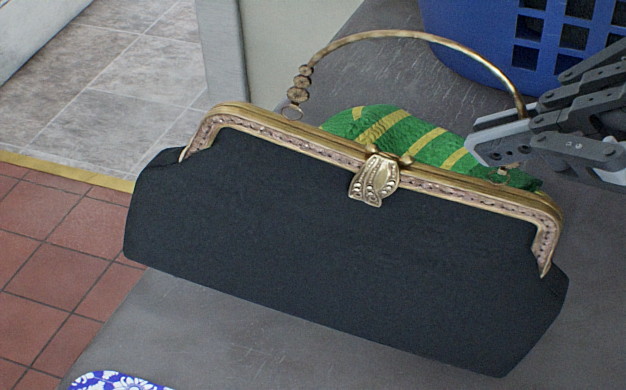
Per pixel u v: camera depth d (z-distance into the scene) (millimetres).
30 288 1764
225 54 1406
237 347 619
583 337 616
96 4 2463
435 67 828
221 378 601
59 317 1713
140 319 636
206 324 633
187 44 2311
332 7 1272
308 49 1357
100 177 1975
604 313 630
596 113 412
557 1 677
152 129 2083
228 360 611
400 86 809
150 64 2256
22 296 1750
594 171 397
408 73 822
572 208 702
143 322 635
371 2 905
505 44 744
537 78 770
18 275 1788
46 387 1601
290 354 614
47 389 1598
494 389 590
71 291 1758
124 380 598
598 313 630
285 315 637
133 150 2035
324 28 1311
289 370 605
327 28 1309
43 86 2209
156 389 593
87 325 1700
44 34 2304
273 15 1323
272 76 1433
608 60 446
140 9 2435
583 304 636
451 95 799
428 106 789
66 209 1912
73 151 2038
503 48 749
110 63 2265
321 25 1308
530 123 436
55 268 1799
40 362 1640
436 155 709
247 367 607
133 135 2070
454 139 719
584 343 613
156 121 2102
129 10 2433
